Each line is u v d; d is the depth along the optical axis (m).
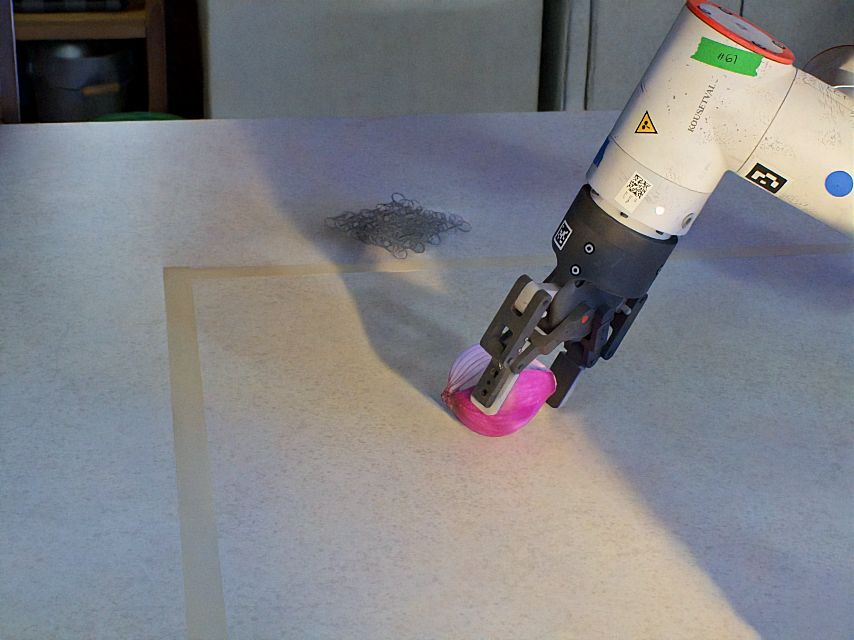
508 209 1.695
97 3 3.919
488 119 1.932
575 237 1.202
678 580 1.128
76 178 1.738
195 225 1.638
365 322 1.460
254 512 1.188
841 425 1.321
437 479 1.234
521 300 1.191
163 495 1.205
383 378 1.370
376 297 1.505
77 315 1.457
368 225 1.649
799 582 1.130
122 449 1.260
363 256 1.583
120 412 1.309
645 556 1.152
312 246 1.601
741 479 1.245
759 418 1.327
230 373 1.370
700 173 1.169
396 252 1.593
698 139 1.156
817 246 1.632
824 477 1.251
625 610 1.096
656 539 1.171
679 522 1.191
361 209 1.685
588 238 1.195
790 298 1.526
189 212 1.666
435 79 3.735
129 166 1.772
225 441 1.274
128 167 1.769
